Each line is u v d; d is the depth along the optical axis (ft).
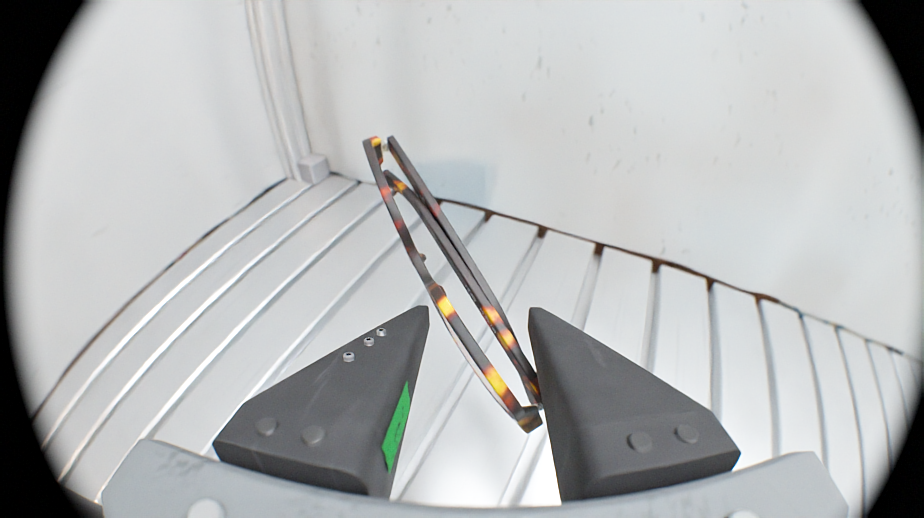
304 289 0.825
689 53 0.554
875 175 0.424
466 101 0.882
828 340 0.646
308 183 1.251
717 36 0.501
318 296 0.808
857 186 0.476
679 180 0.753
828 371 0.573
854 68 0.337
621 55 0.627
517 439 0.556
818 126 0.470
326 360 0.252
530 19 0.666
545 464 0.519
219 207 1.044
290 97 1.074
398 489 0.516
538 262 0.903
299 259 0.912
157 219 0.816
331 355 0.262
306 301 0.795
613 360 0.256
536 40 0.695
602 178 0.843
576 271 0.878
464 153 0.997
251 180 1.150
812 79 0.424
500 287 0.836
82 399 0.480
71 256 0.540
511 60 0.754
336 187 1.215
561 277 0.861
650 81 0.636
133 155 0.672
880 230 0.467
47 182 0.415
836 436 0.438
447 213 1.072
